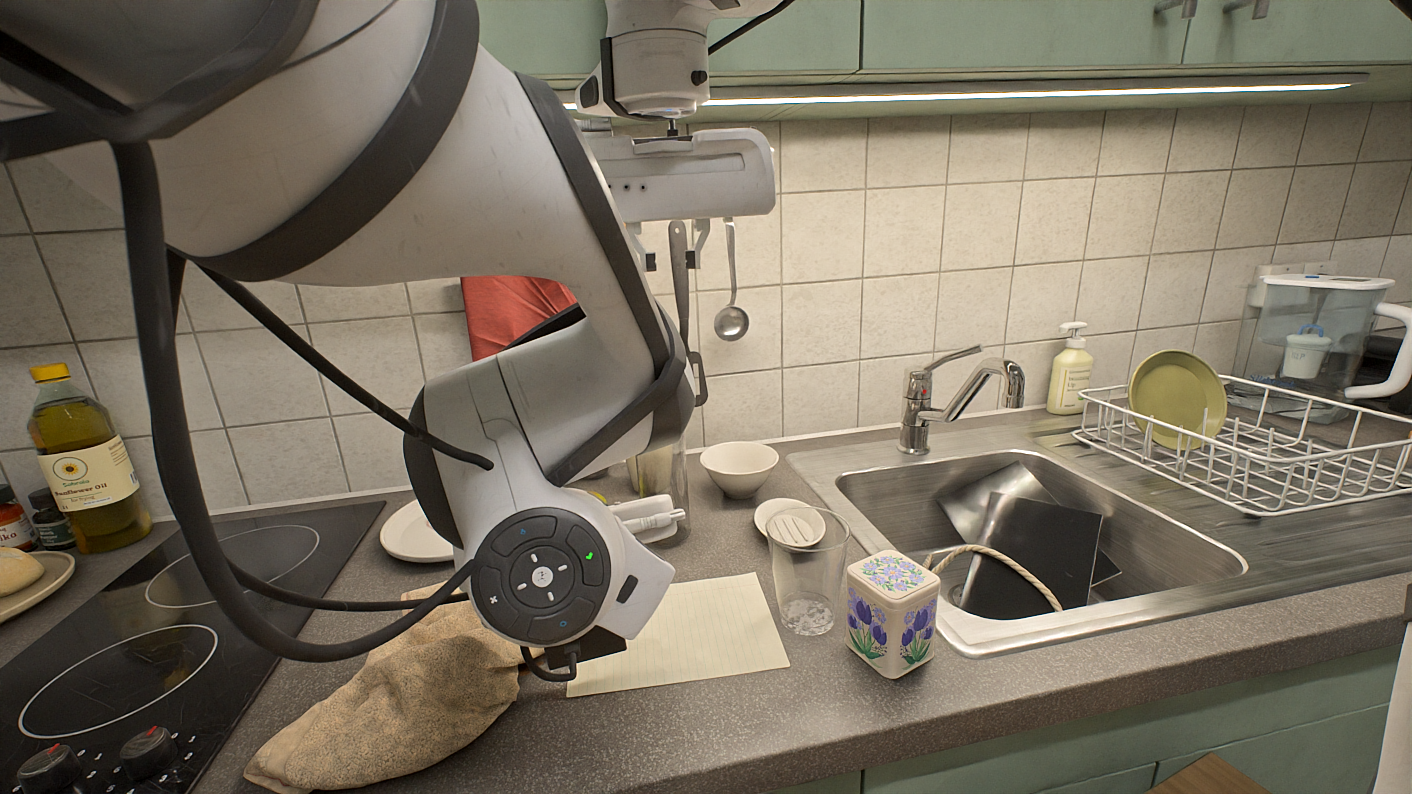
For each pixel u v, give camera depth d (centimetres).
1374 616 55.9
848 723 47.6
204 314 82.6
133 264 11.1
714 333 98.0
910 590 50.5
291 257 15.6
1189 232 110.3
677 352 32.9
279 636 16.5
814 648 55.9
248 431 88.3
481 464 29.8
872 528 75.5
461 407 32.2
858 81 64.4
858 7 57.5
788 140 91.1
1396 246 121.1
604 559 29.3
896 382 107.6
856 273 99.8
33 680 56.8
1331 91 92.9
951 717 48.0
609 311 26.9
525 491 29.5
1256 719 63.2
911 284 102.4
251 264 15.7
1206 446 95.0
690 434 102.6
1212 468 87.5
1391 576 61.3
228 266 15.9
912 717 47.9
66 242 77.0
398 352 89.2
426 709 47.1
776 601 62.9
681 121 85.2
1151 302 113.4
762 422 104.7
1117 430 103.3
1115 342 114.5
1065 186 102.6
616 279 25.5
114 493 80.1
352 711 50.3
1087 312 111.2
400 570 72.7
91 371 82.0
